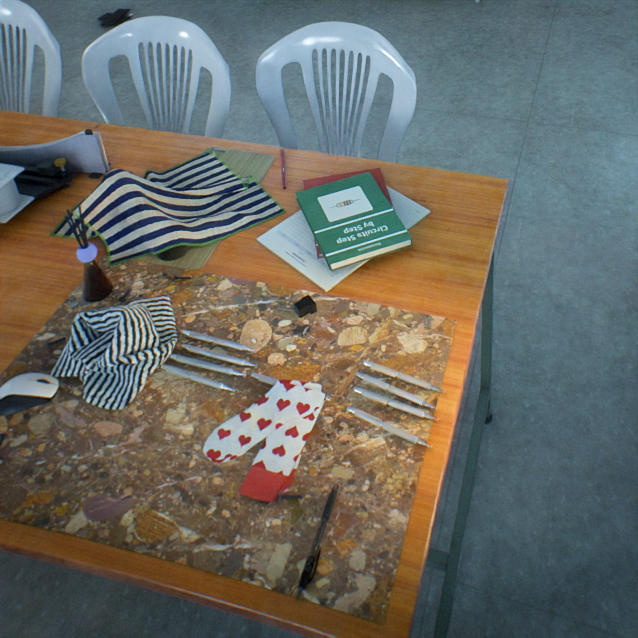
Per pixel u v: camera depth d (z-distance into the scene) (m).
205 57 2.212
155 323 1.427
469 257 1.548
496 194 1.706
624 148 3.102
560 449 2.048
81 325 1.365
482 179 1.752
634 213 2.780
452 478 1.993
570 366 2.252
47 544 1.138
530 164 3.037
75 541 1.138
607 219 2.757
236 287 1.508
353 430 1.244
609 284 2.504
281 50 2.216
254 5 4.381
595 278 2.527
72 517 1.164
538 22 4.050
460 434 2.089
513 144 3.152
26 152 1.846
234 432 1.248
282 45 2.214
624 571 1.815
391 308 1.444
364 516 1.135
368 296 1.473
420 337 1.386
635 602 1.766
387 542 1.106
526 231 2.719
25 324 1.468
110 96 2.337
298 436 1.235
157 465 1.217
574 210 2.802
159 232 1.558
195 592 1.072
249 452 1.224
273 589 1.067
